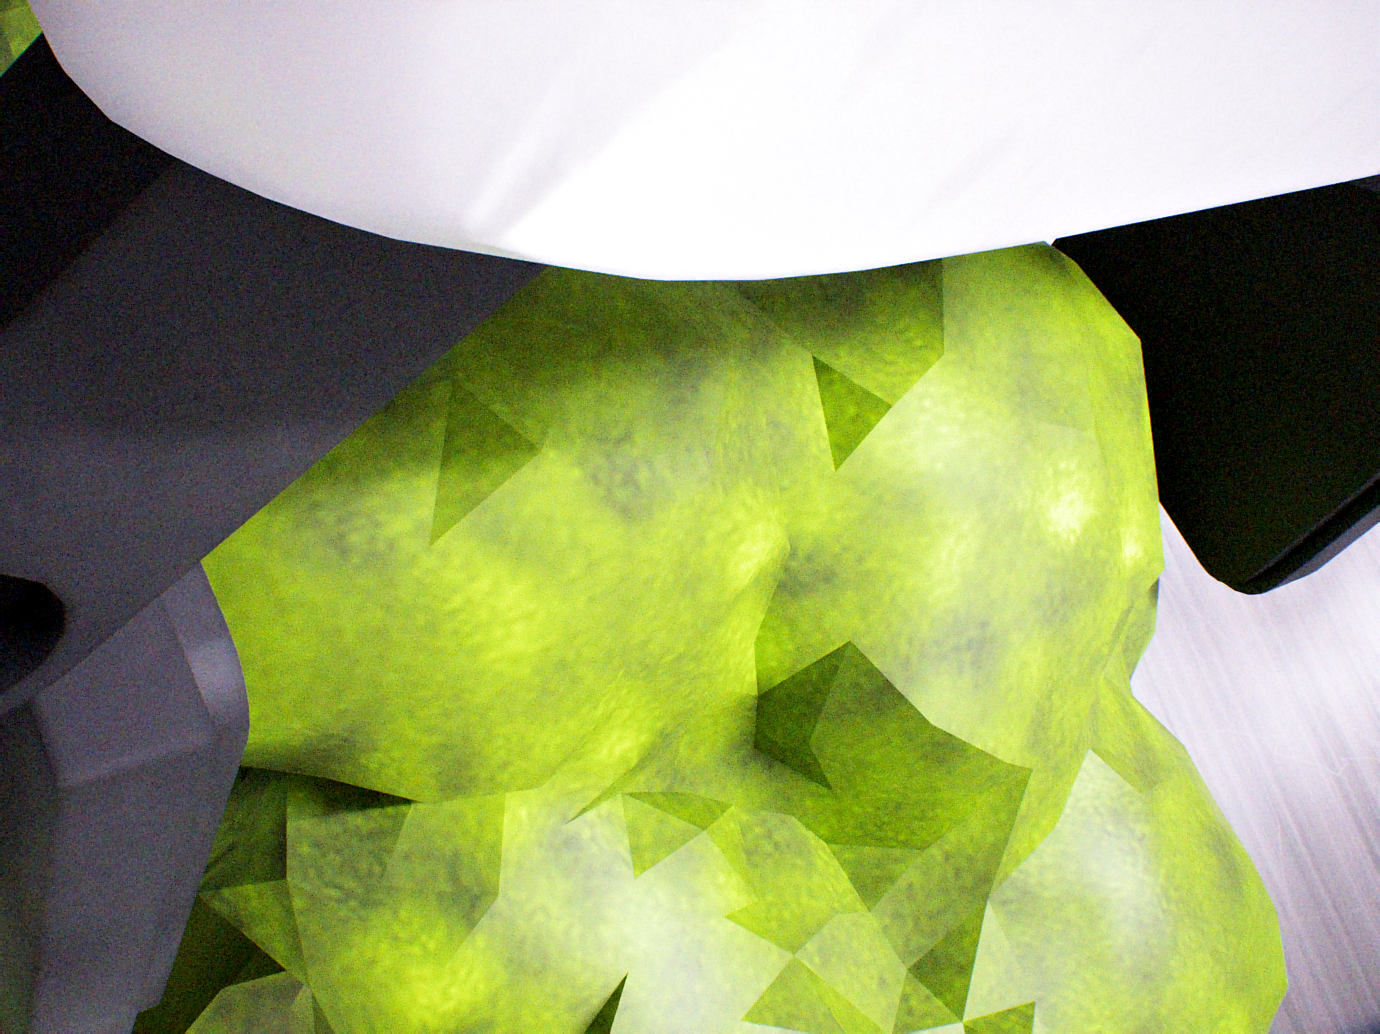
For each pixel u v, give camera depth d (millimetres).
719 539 83
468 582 77
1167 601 256
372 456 76
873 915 101
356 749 81
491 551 77
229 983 128
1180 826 109
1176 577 259
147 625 56
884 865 102
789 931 97
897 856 102
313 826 88
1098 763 105
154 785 55
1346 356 114
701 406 82
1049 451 97
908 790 97
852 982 98
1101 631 101
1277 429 120
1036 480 97
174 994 127
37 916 62
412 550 76
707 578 84
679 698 88
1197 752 243
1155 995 104
